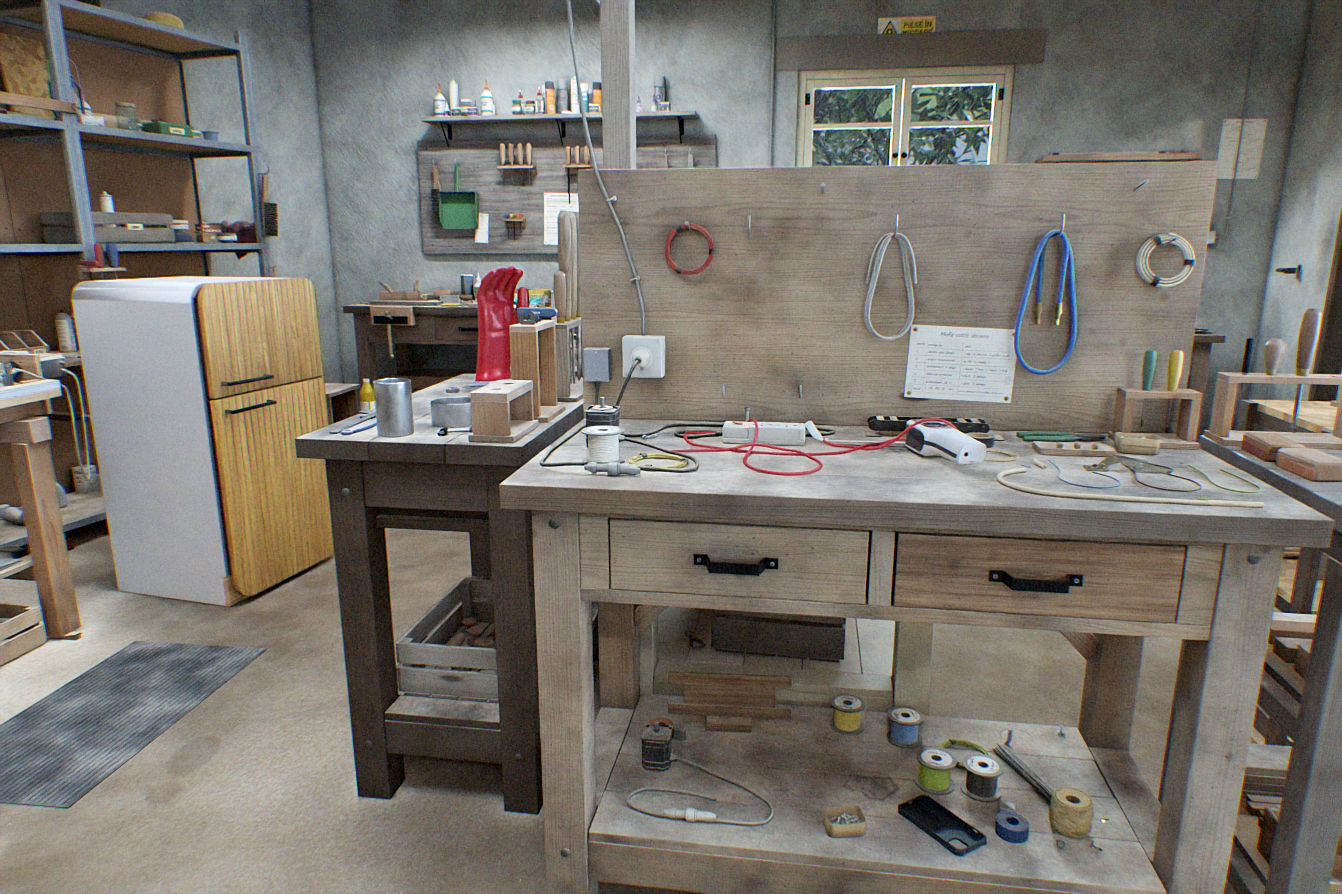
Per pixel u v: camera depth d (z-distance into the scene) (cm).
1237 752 136.4
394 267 551.3
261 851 183.8
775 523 139.8
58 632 279.4
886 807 166.0
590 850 160.0
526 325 190.6
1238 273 477.2
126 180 416.2
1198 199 164.6
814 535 139.1
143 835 188.8
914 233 173.8
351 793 203.1
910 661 205.7
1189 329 170.1
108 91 404.3
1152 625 134.2
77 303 294.7
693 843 156.4
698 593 144.6
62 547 279.1
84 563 347.8
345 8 518.4
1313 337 162.5
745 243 179.4
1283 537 124.1
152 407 295.5
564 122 513.1
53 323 388.5
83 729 229.2
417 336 499.1
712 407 188.6
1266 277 475.5
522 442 174.6
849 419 184.6
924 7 470.6
